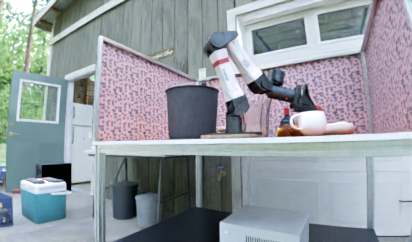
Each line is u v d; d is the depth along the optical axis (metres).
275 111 1.693
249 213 1.118
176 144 0.858
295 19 2.062
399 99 0.746
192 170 2.380
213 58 0.833
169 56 2.703
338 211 1.732
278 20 2.156
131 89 1.423
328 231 1.266
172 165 2.531
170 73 1.782
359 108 1.386
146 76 1.547
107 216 2.326
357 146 0.536
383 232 1.531
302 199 1.897
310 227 1.358
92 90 5.564
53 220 2.082
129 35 3.164
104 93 1.244
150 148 0.944
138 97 1.466
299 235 0.811
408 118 0.665
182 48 2.606
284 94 0.877
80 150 4.310
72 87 4.103
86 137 4.446
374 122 1.279
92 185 3.294
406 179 1.487
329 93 1.498
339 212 1.727
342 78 1.454
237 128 0.805
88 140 4.481
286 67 1.676
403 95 0.694
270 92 0.888
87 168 4.412
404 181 1.494
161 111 1.661
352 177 1.706
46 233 1.748
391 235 1.493
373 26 1.021
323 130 0.674
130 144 0.987
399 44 0.674
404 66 0.658
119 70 1.352
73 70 3.968
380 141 0.508
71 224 2.020
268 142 0.655
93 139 1.157
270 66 1.719
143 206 2.044
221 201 2.176
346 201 1.708
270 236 0.870
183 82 1.928
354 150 0.547
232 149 0.737
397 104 0.791
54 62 4.480
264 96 1.751
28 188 2.063
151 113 1.564
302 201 1.895
